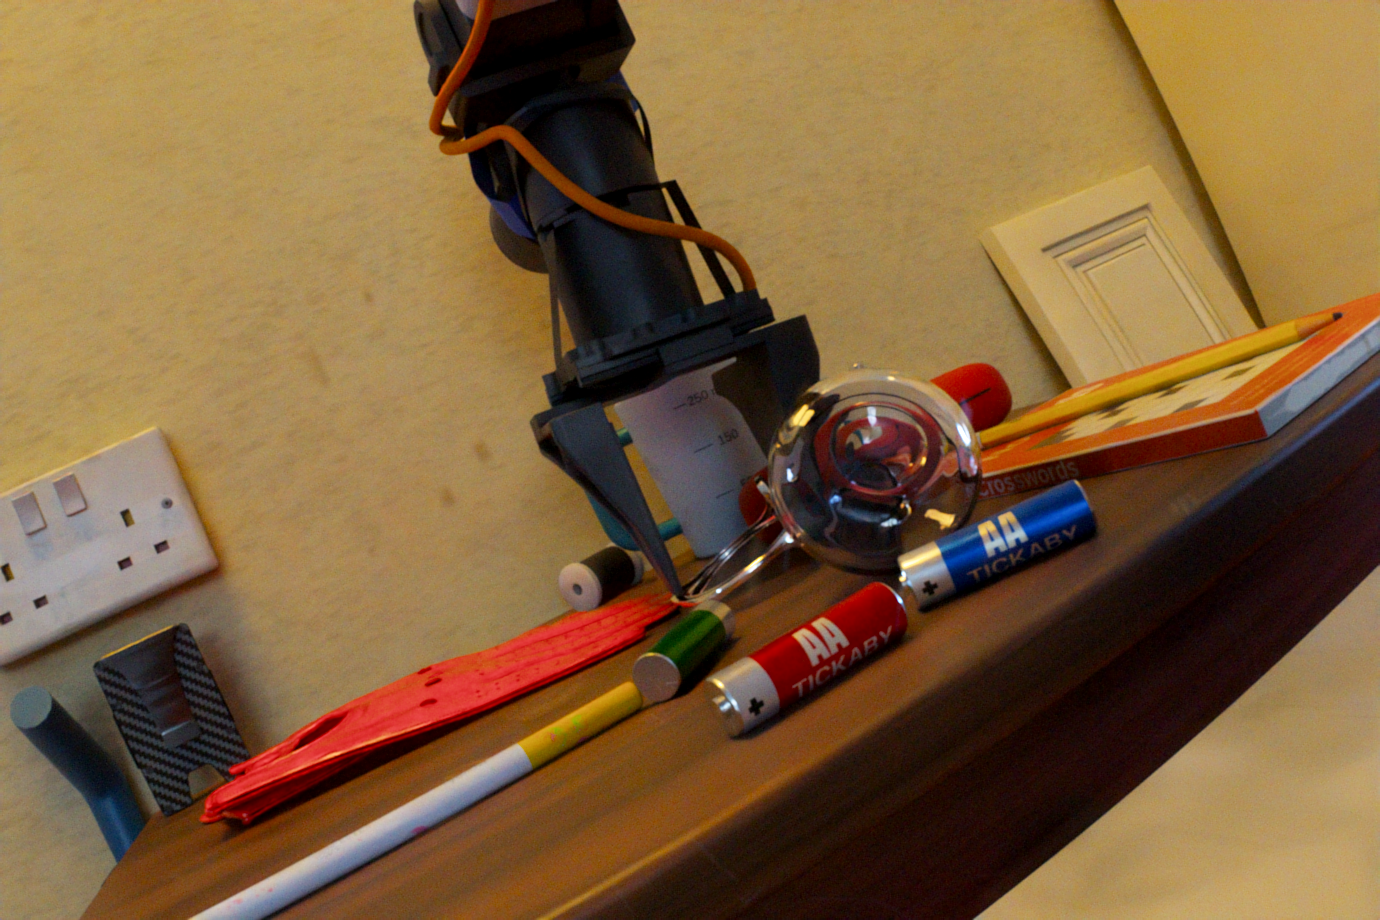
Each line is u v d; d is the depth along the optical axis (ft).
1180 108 2.872
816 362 1.356
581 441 1.287
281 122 2.053
